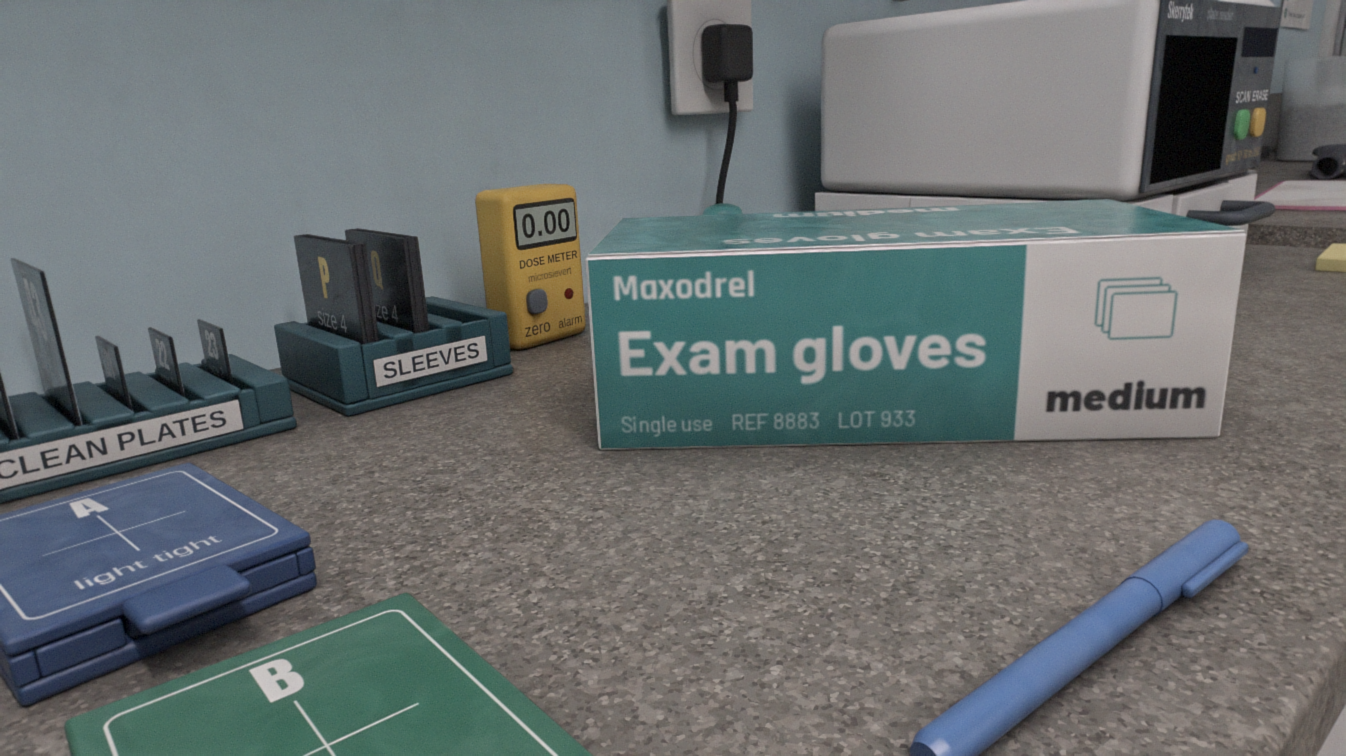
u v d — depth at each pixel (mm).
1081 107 584
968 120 640
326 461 371
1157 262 337
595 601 256
